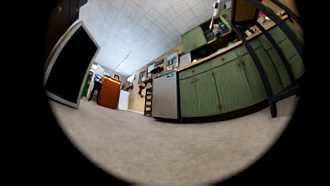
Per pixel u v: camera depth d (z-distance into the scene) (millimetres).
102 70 3841
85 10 1362
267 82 299
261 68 366
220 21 1856
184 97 1145
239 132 253
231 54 954
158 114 1215
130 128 509
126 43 2659
